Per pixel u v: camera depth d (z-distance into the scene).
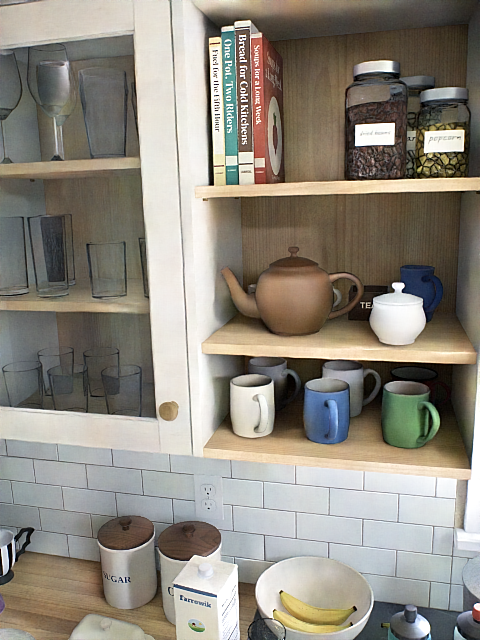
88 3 0.876
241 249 1.219
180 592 1.063
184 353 0.961
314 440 0.993
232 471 1.349
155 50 0.866
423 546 1.271
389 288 1.116
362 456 0.940
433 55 1.055
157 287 0.948
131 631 1.178
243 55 0.919
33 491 1.509
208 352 0.965
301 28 1.038
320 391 1.041
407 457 0.931
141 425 1.012
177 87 0.870
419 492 1.247
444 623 1.255
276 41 1.117
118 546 1.290
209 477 1.360
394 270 1.155
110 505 1.457
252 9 0.922
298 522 1.335
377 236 1.149
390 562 1.299
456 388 1.098
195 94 0.907
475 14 0.946
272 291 0.967
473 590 1.071
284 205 1.182
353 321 1.091
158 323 0.961
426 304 1.038
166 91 0.875
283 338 0.979
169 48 0.860
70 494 1.481
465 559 1.254
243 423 1.016
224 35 0.921
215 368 1.054
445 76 1.057
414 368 1.143
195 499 1.382
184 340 0.956
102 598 1.370
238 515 1.371
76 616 1.312
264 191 0.885
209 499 1.373
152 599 1.362
